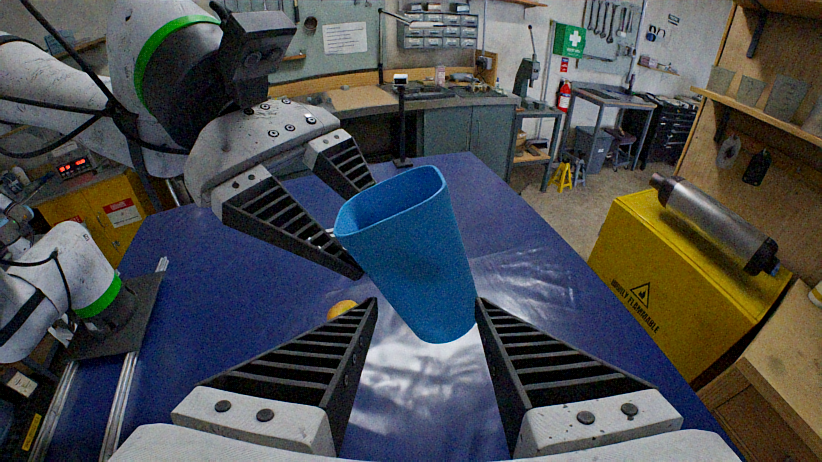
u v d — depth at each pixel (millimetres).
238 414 60
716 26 2604
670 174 3142
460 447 408
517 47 2250
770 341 430
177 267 710
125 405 406
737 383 449
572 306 610
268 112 206
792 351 399
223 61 155
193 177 155
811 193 509
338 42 1821
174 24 164
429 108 1743
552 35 2204
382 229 145
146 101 182
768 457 362
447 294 173
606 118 3057
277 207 182
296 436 56
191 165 156
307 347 100
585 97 2532
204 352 523
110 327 498
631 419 54
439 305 175
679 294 694
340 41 1821
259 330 573
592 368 79
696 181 903
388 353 543
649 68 2552
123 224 1492
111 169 1317
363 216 202
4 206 840
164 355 506
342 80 2009
